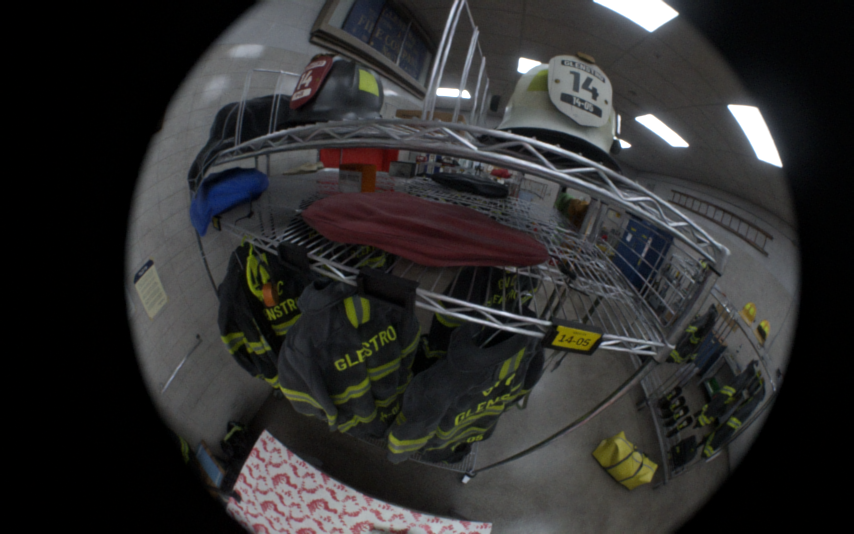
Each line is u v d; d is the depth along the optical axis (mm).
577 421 386
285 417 1044
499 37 1522
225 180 277
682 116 1197
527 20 1010
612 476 937
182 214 308
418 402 431
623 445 1025
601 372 2217
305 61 646
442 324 1032
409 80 1914
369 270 259
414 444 421
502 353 397
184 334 346
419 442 428
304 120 237
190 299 433
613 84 1666
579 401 1826
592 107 188
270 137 178
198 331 480
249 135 263
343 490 413
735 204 1500
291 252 265
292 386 414
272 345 540
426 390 421
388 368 713
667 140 2236
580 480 993
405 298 248
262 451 361
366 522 306
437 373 437
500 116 6207
